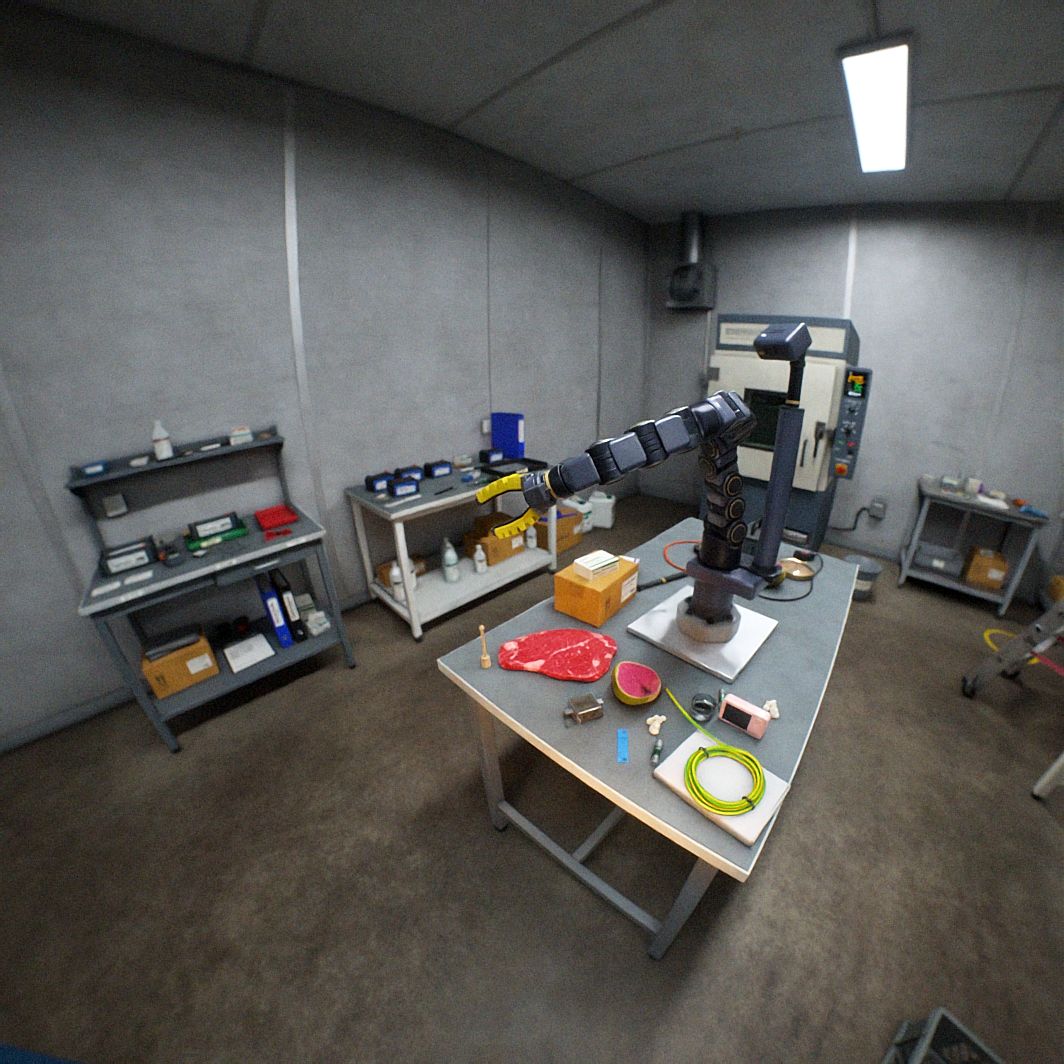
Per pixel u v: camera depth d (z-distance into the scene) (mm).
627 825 1225
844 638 2158
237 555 1368
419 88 1472
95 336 1103
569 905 972
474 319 2552
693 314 3704
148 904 759
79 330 1052
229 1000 615
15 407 949
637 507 4311
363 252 1867
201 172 1174
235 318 1517
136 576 1164
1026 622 2129
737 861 476
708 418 522
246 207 1367
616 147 2142
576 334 3324
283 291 1641
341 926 848
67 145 808
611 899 854
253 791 1203
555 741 702
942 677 1758
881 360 2748
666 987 752
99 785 1051
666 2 981
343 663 1951
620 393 4031
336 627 1831
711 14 1013
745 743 681
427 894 976
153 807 1040
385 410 2285
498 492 558
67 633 1232
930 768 1276
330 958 763
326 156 1523
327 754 1421
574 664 880
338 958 767
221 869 916
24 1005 461
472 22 1087
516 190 2426
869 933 795
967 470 2526
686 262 3357
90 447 1196
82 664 1293
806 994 690
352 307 1936
